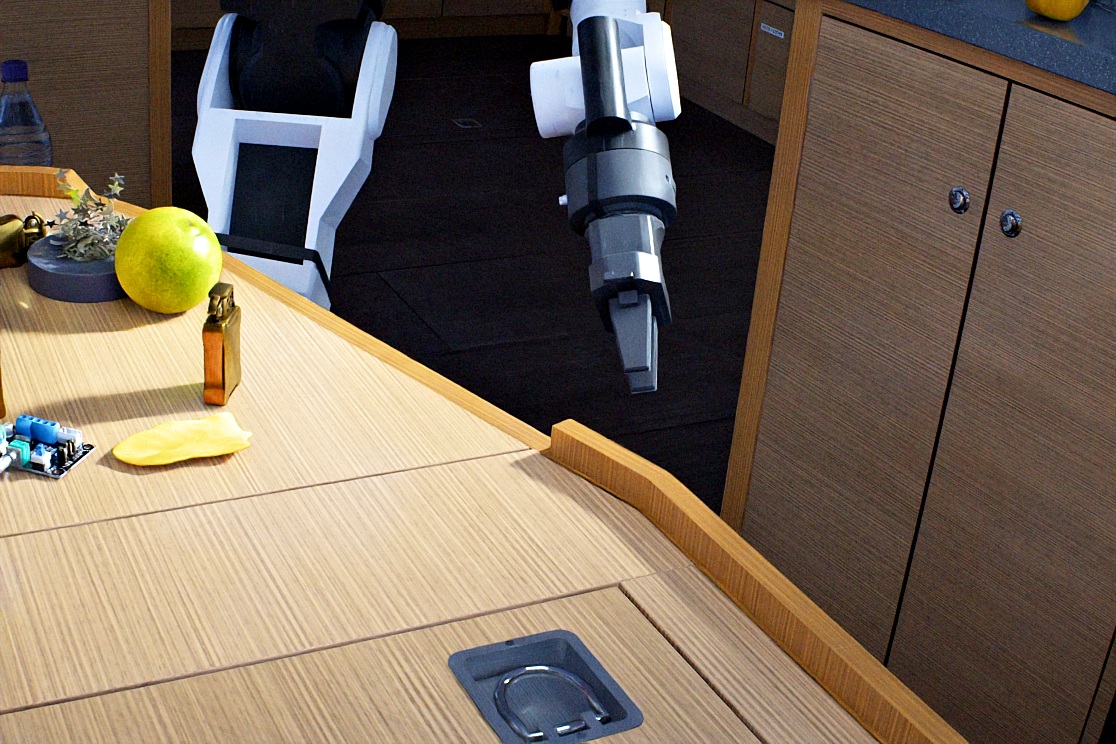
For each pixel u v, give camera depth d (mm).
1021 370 1471
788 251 1731
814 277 1702
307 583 722
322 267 1382
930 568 1626
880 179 1588
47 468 788
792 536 1814
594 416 2613
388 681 659
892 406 1633
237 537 753
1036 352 1451
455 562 752
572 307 3039
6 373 890
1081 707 1474
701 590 748
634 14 1297
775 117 4145
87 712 617
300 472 818
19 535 733
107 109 2826
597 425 2584
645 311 1156
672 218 1225
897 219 1578
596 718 650
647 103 1221
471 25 5073
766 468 1834
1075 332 1406
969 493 1559
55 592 693
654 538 789
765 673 689
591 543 780
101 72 2789
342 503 793
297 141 1400
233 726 620
